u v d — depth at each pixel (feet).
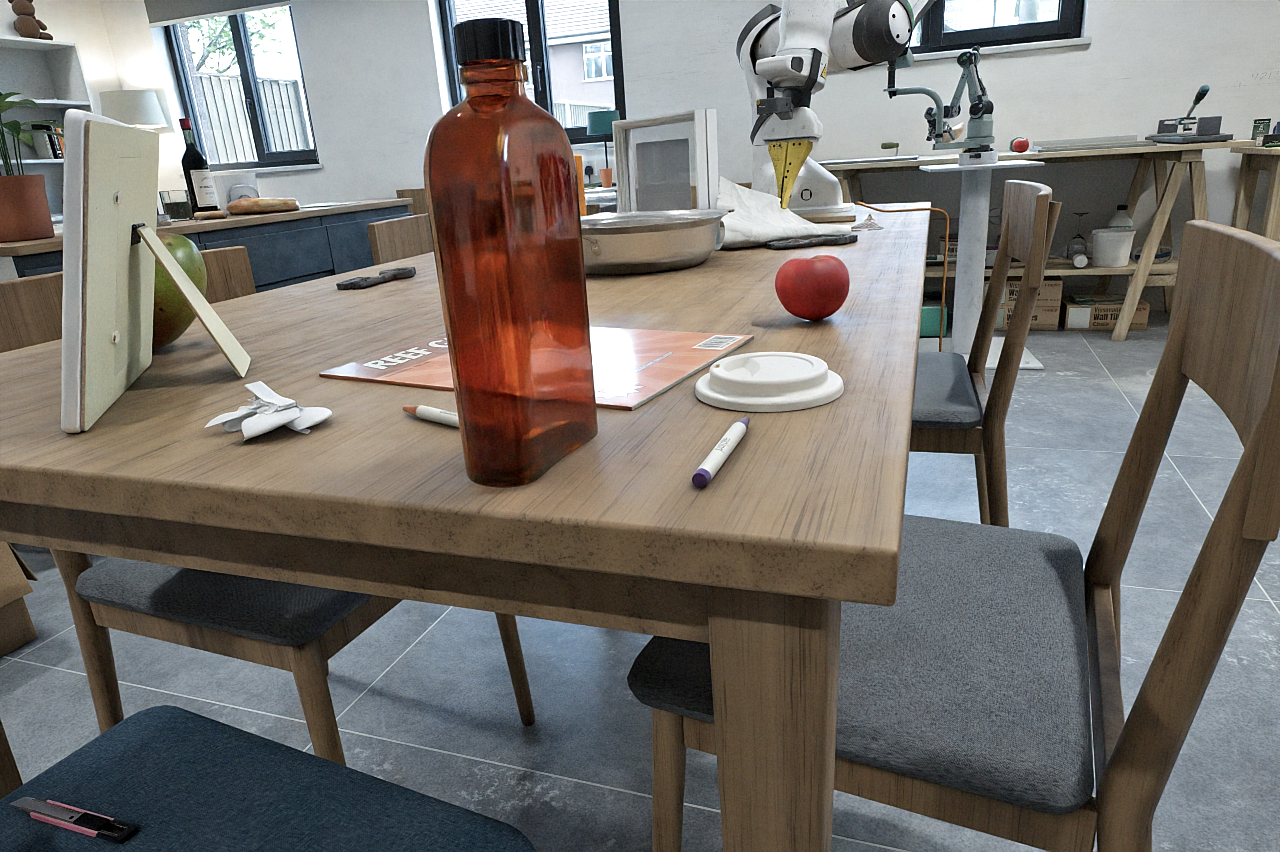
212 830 1.902
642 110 14.813
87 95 16.870
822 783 1.339
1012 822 2.067
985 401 4.983
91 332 1.728
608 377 1.864
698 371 1.900
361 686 4.875
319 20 16.386
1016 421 8.536
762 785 1.377
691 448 1.411
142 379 2.202
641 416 1.602
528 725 4.433
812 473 1.269
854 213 5.219
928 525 3.176
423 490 1.308
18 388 2.197
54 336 3.413
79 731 4.643
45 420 1.866
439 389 1.895
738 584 1.105
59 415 1.900
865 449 1.352
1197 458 7.303
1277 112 11.766
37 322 3.342
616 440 1.477
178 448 1.602
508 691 4.735
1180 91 12.065
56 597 6.206
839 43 4.404
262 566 1.706
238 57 17.738
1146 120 12.322
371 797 1.992
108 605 3.219
